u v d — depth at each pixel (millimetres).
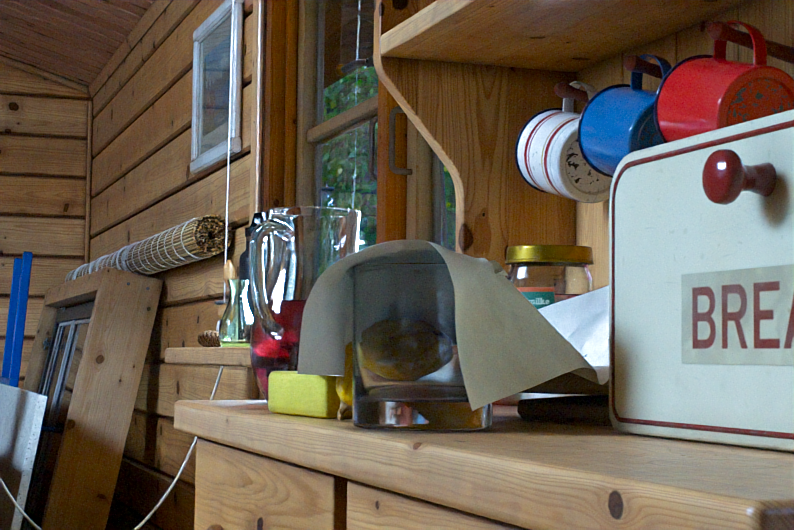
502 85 1376
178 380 3405
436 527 706
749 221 674
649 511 483
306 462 876
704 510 450
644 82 1274
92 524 3528
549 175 1249
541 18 1178
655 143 1121
